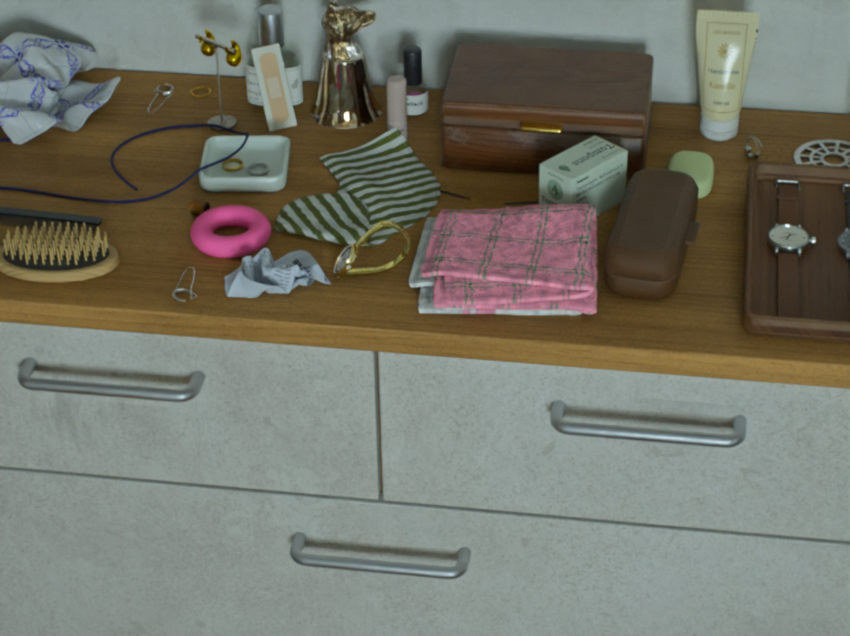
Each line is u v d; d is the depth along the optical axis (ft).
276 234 5.992
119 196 6.190
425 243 5.841
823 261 5.794
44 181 6.273
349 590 6.239
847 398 5.521
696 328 5.551
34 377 5.806
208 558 6.252
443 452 5.856
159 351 5.799
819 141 6.404
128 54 6.881
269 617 6.362
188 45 6.824
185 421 5.939
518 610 6.178
